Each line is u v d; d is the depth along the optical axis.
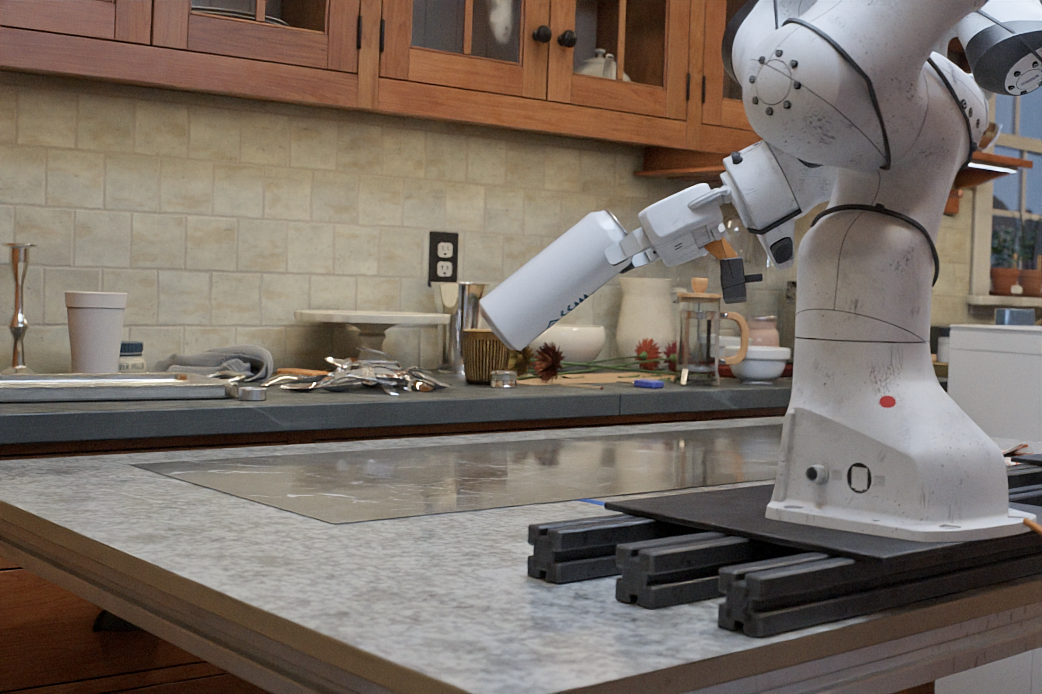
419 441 1.936
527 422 2.274
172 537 1.150
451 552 1.144
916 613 0.997
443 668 0.795
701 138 2.911
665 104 2.833
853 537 1.019
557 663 0.817
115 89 2.336
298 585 0.993
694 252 1.497
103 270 2.341
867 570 0.972
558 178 3.048
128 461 1.603
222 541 1.143
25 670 1.709
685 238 1.379
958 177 4.102
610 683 0.787
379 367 2.291
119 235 2.358
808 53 1.029
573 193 3.080
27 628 1.709
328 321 2.429
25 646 1.708
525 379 2.609
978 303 4.144
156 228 2.405
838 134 1.050
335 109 2.649
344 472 1.585
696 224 1.332
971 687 2.907
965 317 4.173
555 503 1.428
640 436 2.104
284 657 0.916
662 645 0.870
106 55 2.016
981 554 1.075
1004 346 2.841
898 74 1.055
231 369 2.291
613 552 1.083
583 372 2.915
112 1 2.019
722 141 2.955
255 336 2.555
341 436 2.028
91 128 2.310
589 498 1.468
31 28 1.934
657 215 1.324
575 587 1.030
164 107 2.402
